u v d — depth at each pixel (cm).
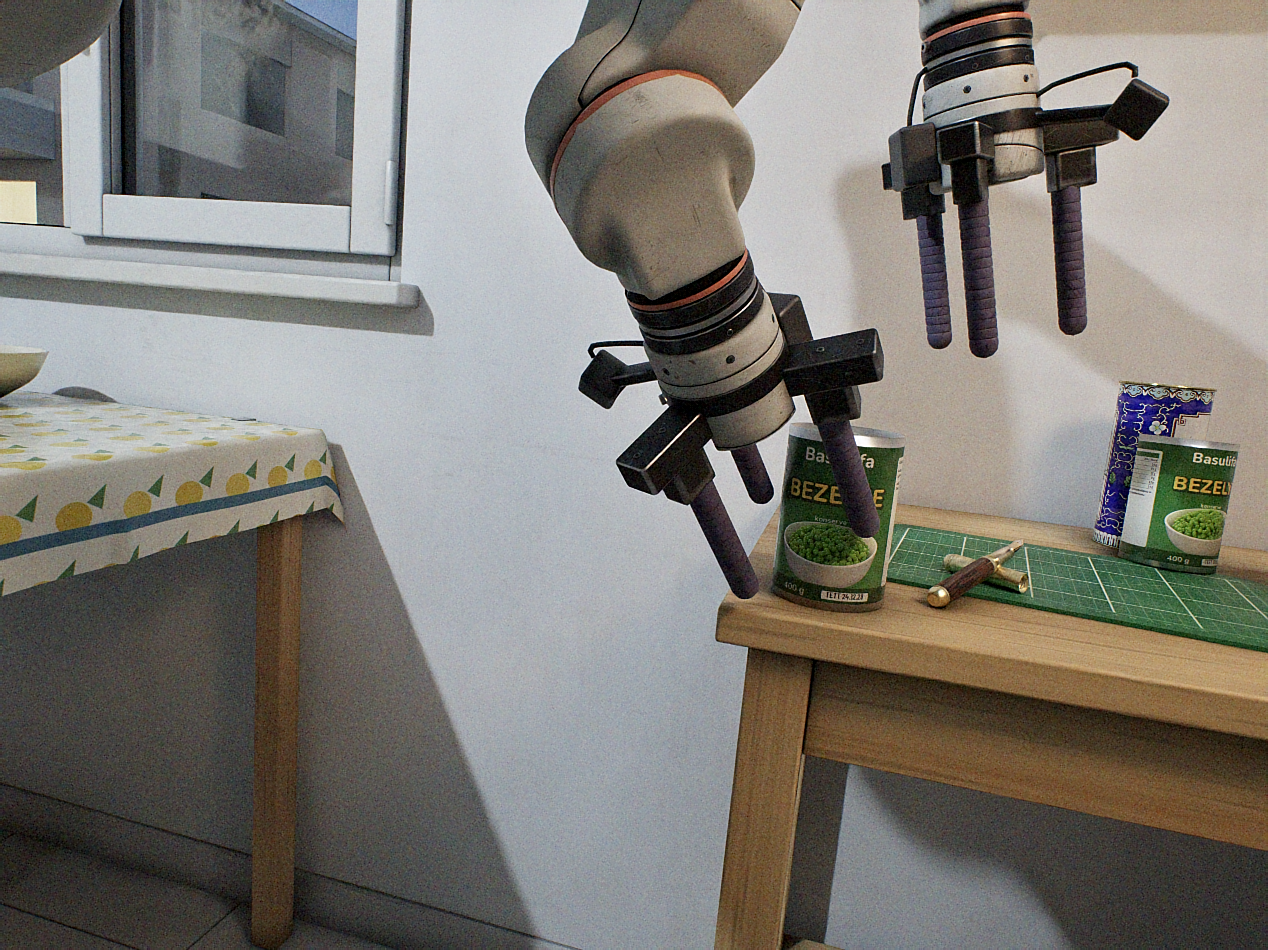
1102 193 85.2
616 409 102.3
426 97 103.7
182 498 88.8
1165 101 44.8
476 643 112.0
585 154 32.9
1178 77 82.1
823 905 103.5
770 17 34.1
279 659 111.2
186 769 128.8
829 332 94.3
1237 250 82.7
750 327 39.5
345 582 116.3
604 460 103.6
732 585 48.4
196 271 110.3
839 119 91.0
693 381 40.6
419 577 113.0
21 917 120.7
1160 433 75.1
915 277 91.1
